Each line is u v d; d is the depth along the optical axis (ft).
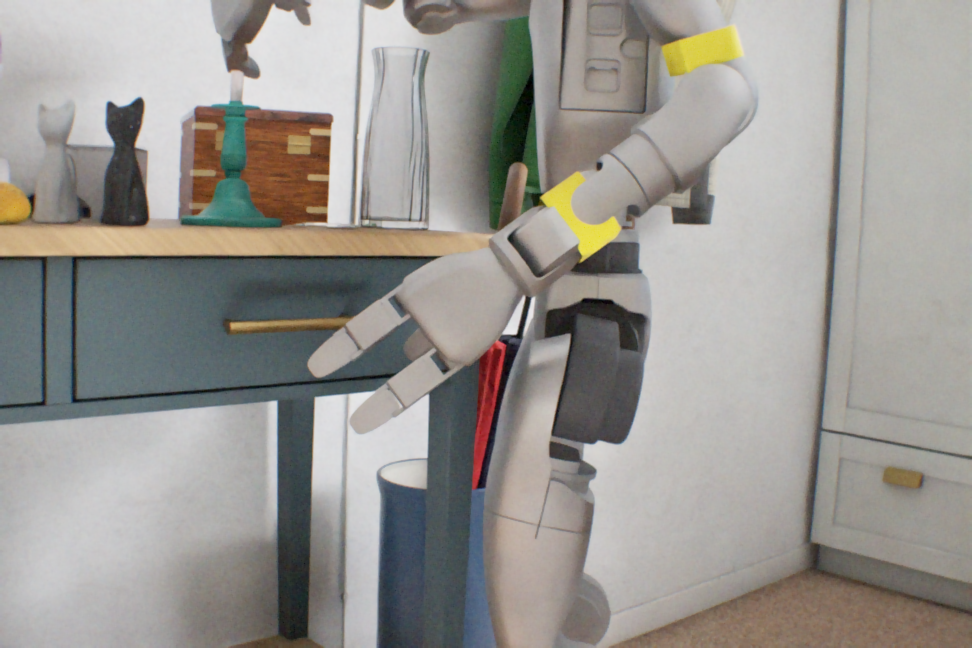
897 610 7.268
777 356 7.587
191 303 3.080
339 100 4.863
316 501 5.005
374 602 5.303
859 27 7.608
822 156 7.756
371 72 4.966
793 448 7.884
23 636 4.068
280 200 3.793
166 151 4.312
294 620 4.743
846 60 7.708
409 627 4.608
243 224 3.298
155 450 4.414
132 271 2.943
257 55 4.548
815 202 7.744
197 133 3.657
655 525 6.809
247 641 4.811
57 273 2.799
